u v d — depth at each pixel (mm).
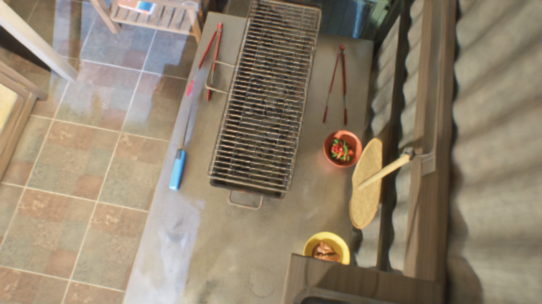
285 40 982
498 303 353
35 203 1696
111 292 1589
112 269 1618
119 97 1875
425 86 589
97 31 1993
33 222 1669
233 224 895
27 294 1576
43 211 1686
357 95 1015
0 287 1581
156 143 1805
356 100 1010
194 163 939
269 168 872
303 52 967
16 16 1420
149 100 1876
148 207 1707
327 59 1047
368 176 757
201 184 923
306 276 411
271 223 898
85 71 1915
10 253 1625
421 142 560
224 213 902
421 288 411
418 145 570
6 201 1694
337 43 1065
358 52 1058
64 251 1635
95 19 2016
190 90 998
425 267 467
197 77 1016
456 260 425
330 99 1008
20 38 1504
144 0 1584
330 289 407
